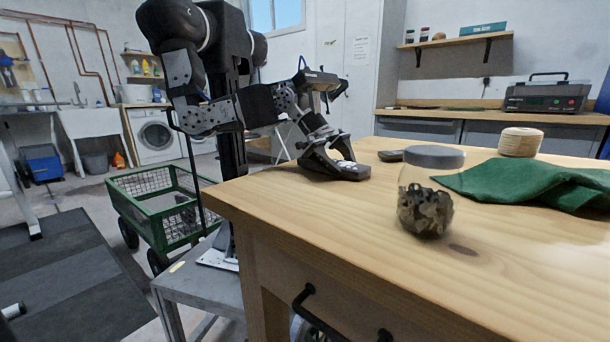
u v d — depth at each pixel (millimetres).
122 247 1662
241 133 737
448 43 1718
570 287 203
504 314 179
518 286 205
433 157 241
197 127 476
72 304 1204
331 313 315
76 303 1210
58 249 1639
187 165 3578
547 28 1484
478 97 1792
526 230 287
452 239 271
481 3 1644
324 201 371
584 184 324
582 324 171
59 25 3005
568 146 1251
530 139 566
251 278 454
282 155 3361
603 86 1376
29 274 1411
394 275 219
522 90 1302
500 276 216
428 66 1945
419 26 1910
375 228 295
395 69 2012
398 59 2020
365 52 1791
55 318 1129
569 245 258
